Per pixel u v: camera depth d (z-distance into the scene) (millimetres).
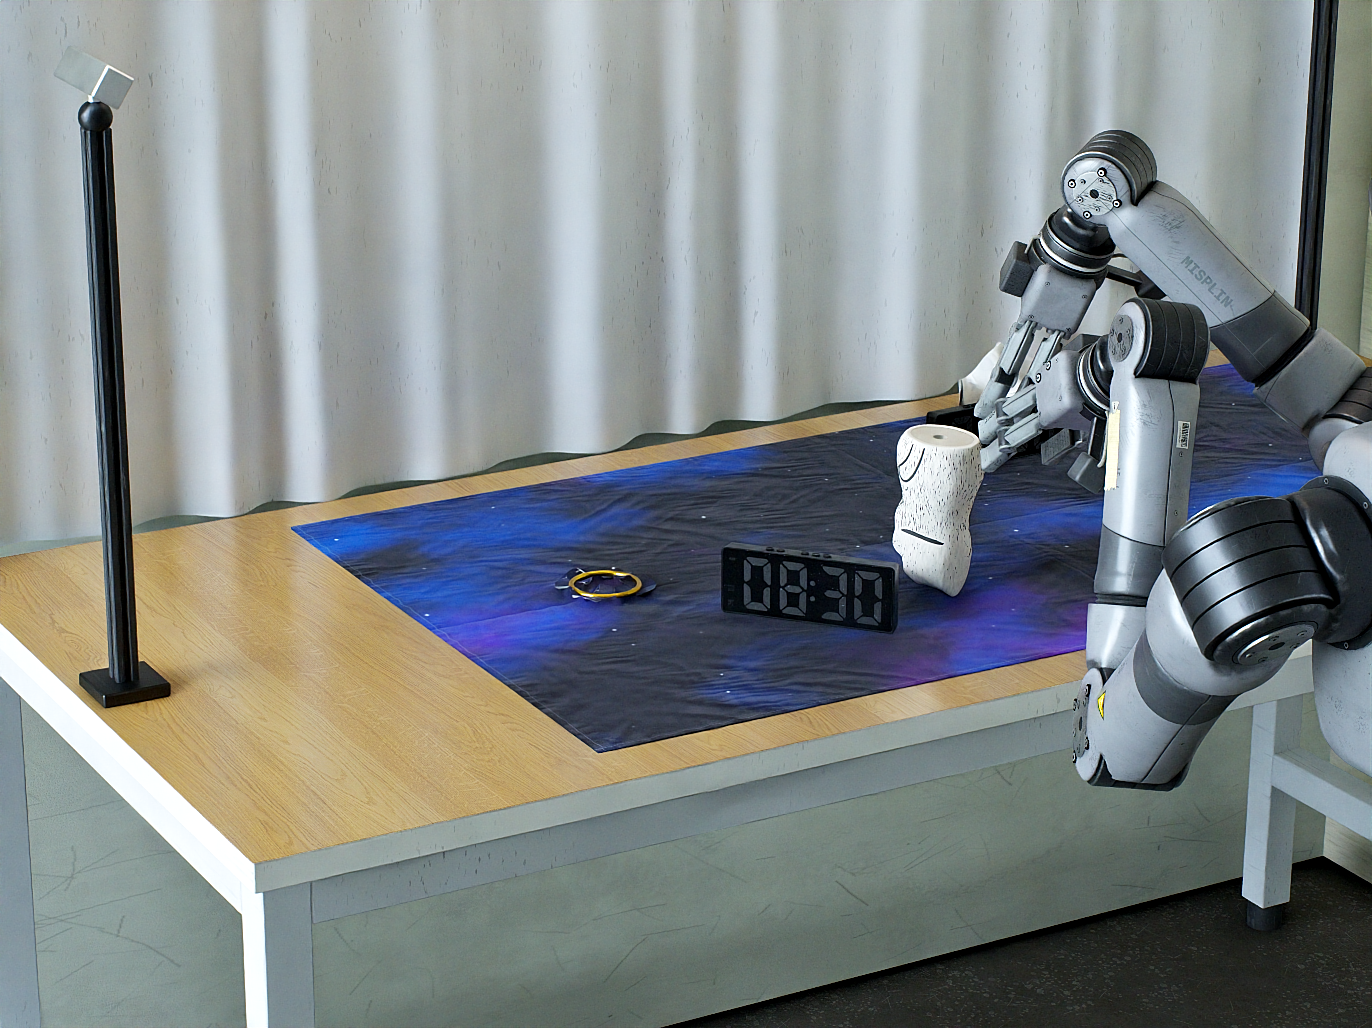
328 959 3631
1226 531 2431
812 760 2846
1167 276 2903
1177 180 3825
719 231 3575
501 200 3427
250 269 3306
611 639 3047
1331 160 3992
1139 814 4139
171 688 2937
